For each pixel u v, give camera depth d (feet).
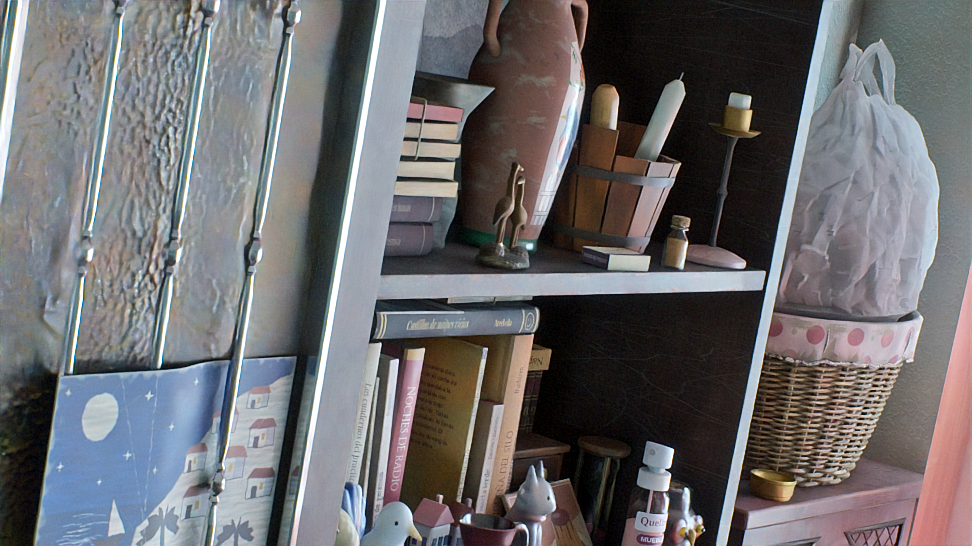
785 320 7.578
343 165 5.146
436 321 6.262
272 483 5.256
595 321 7.361
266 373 5.147
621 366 7.295
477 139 6.203
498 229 5.944
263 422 5.179
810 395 7.734
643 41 7.227
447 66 6.643
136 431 4.779
